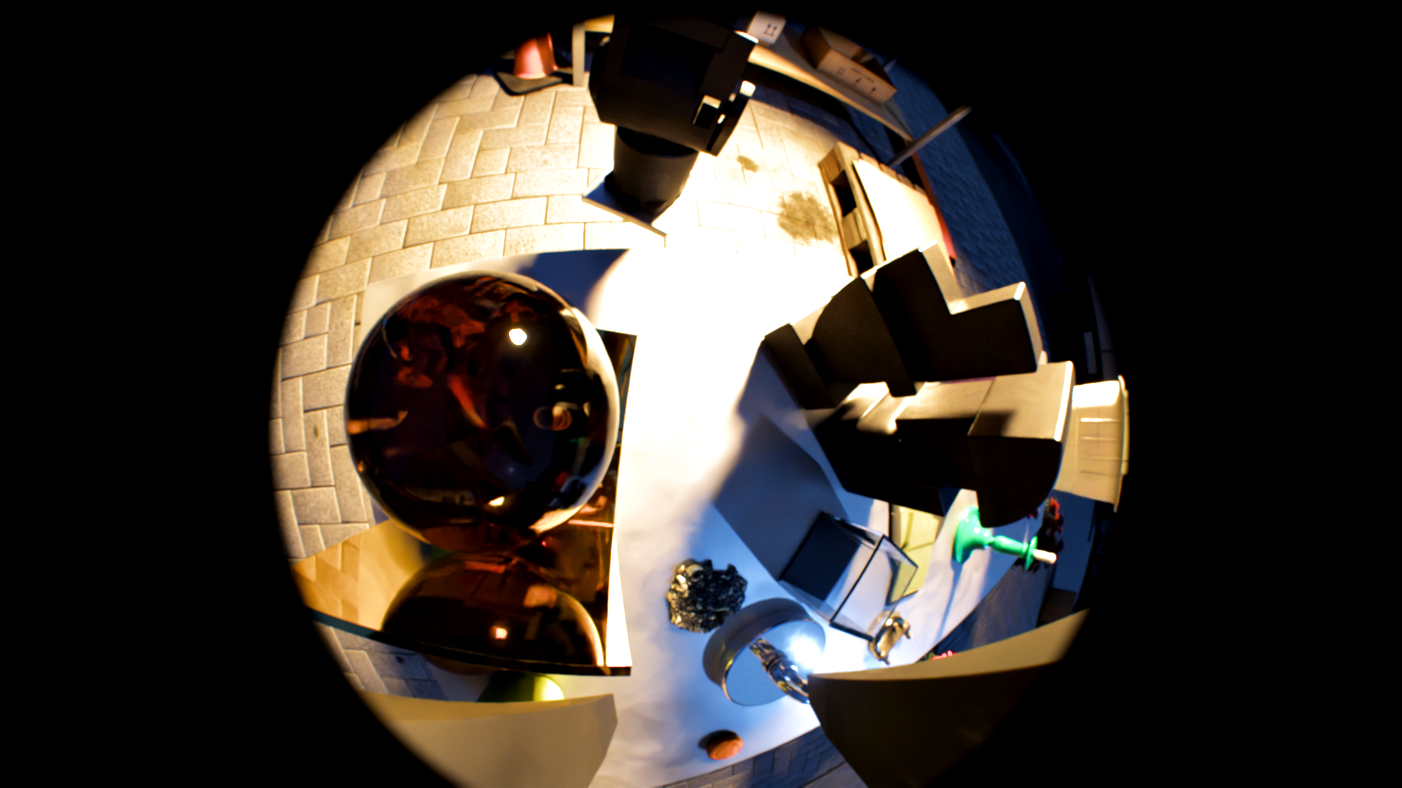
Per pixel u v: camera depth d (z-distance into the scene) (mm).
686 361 218
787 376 240
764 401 238
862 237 805
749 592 242
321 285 407
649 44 64
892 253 774
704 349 222
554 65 520
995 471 112
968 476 146
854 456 224
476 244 568
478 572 99
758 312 235
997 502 118
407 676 505
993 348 103
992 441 107
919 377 150
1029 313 84
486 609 78
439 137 473
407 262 506
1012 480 104
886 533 294
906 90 1239
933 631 364
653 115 95
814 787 1095
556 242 636
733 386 230
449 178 511
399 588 69
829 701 50
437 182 502
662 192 176
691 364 219
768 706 260
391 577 72
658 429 214
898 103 1156
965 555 358
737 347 230
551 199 620
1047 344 2026
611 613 97
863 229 792
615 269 199
